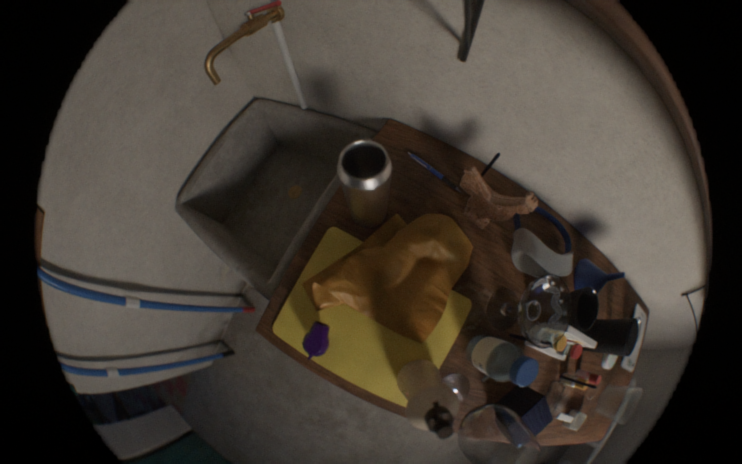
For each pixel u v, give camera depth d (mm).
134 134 271
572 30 88
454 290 356
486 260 368
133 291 414
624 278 333
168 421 700
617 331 196
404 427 953
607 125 157
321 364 322
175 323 668
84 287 186
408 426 955
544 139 275
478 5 138
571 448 509
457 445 885
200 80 381
